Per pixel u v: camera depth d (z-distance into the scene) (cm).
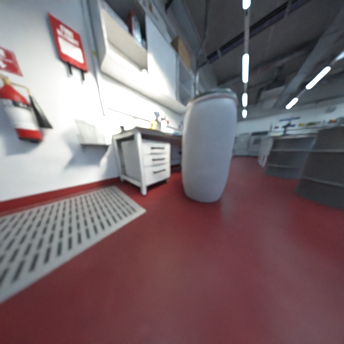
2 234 53.1
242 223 60.8
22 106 66.9
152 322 26.0
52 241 49.2
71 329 25.0
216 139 65.0
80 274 36.1
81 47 87.7
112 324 25.7
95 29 88.9
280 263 39.3
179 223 61.0
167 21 161.2
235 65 328.9
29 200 81.7
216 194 81.3
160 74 132.9
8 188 73.4
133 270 37.2
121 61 93.1
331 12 202.8
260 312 27.5
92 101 103.2
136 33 105.2
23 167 77.0
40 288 32.5
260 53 288.3
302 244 47.1
